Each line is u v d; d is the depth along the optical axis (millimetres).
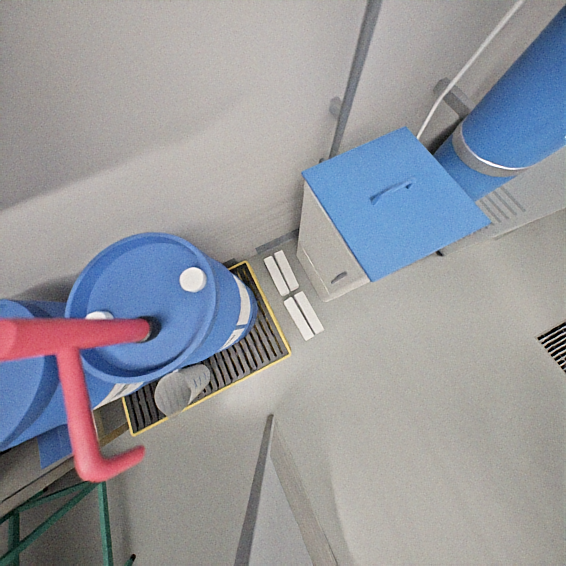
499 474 943
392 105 641
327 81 475
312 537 762
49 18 247
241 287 775
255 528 475
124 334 354
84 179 430
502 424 993
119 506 976
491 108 489
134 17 274
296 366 1104
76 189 441
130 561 897
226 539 926
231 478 985
